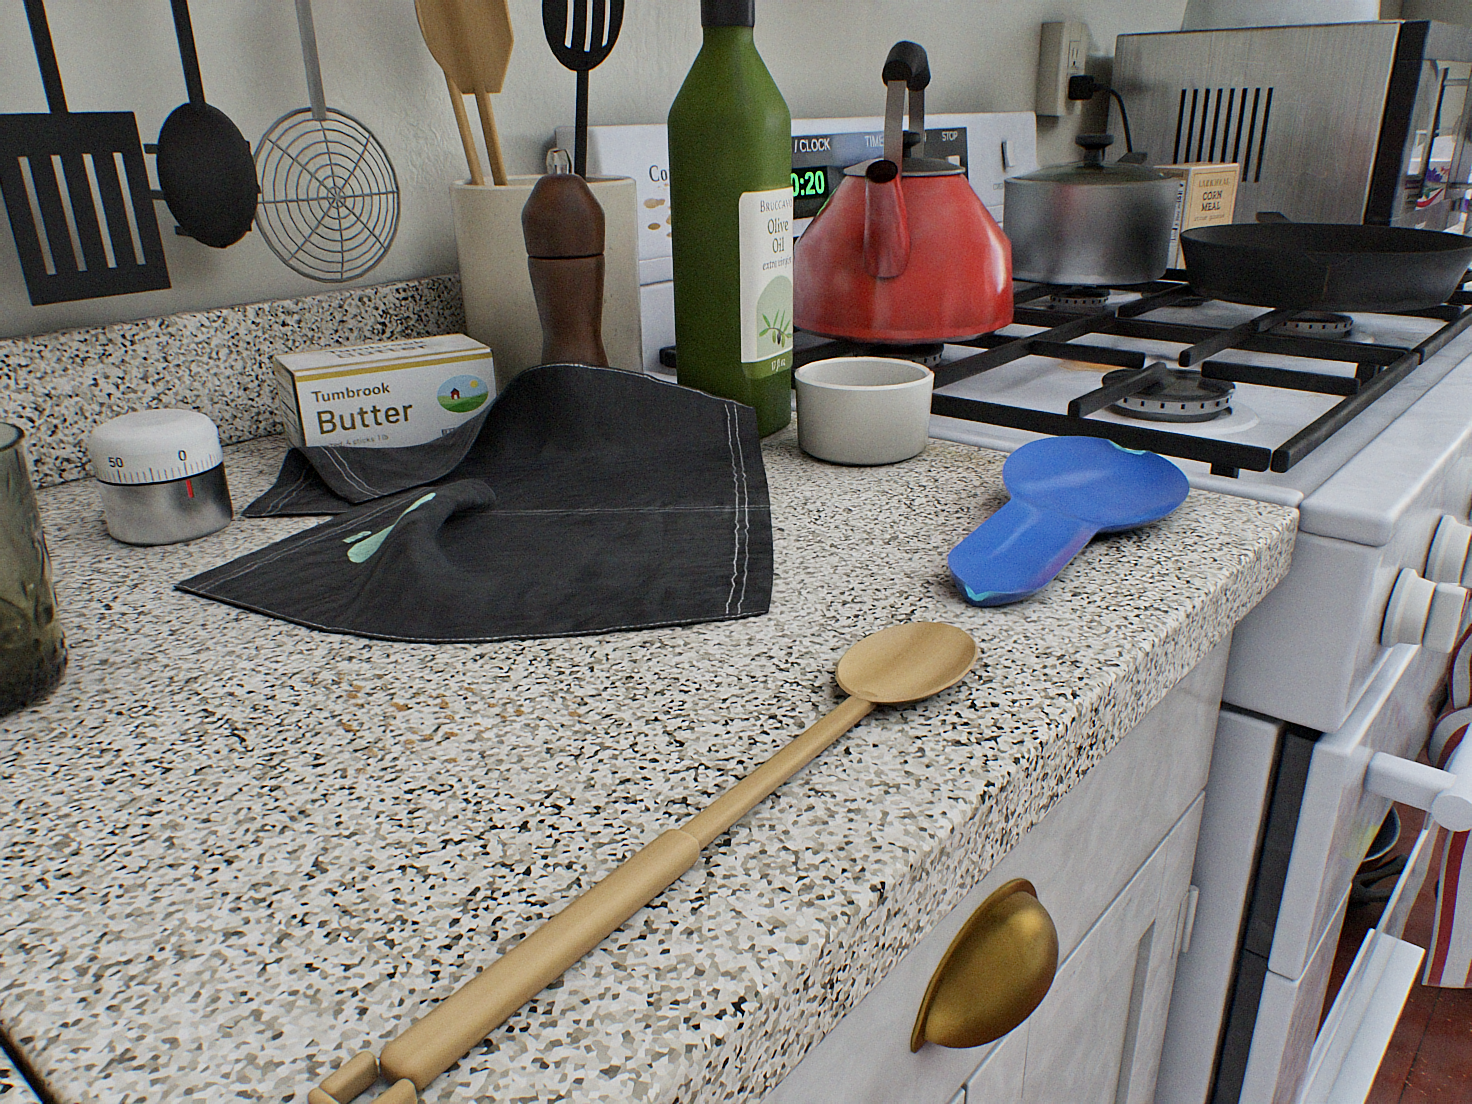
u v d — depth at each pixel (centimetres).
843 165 112.3
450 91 79.1
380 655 46.6
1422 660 81.1
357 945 30.4
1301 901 69.4
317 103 72.2
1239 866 71.2
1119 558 55.0
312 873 33.3
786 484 66.6
